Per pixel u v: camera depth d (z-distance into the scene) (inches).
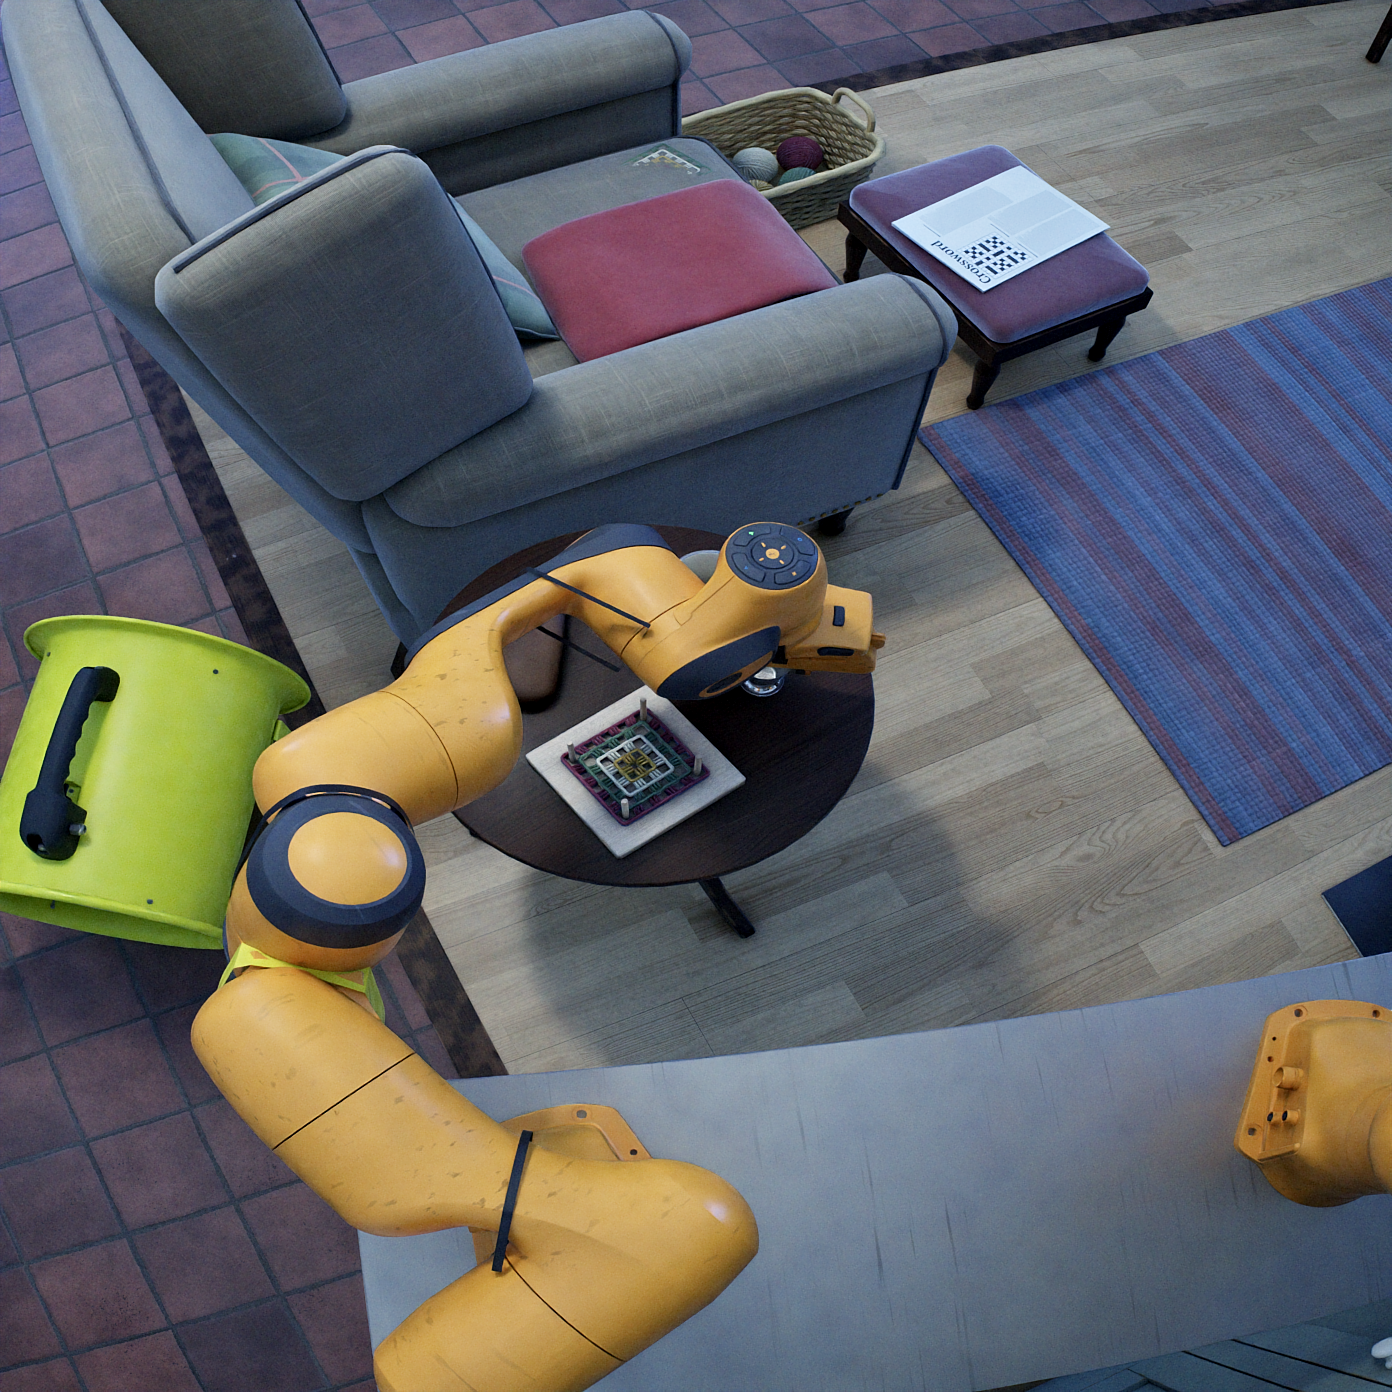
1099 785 73.49
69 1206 64.35
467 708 36.01
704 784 51.02
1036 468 83.13
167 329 44.44
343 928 29.52
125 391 88.95
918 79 101.39
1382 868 70.02
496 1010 69.05
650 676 41.57
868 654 47.43
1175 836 71.87
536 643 53.02
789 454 63.99
